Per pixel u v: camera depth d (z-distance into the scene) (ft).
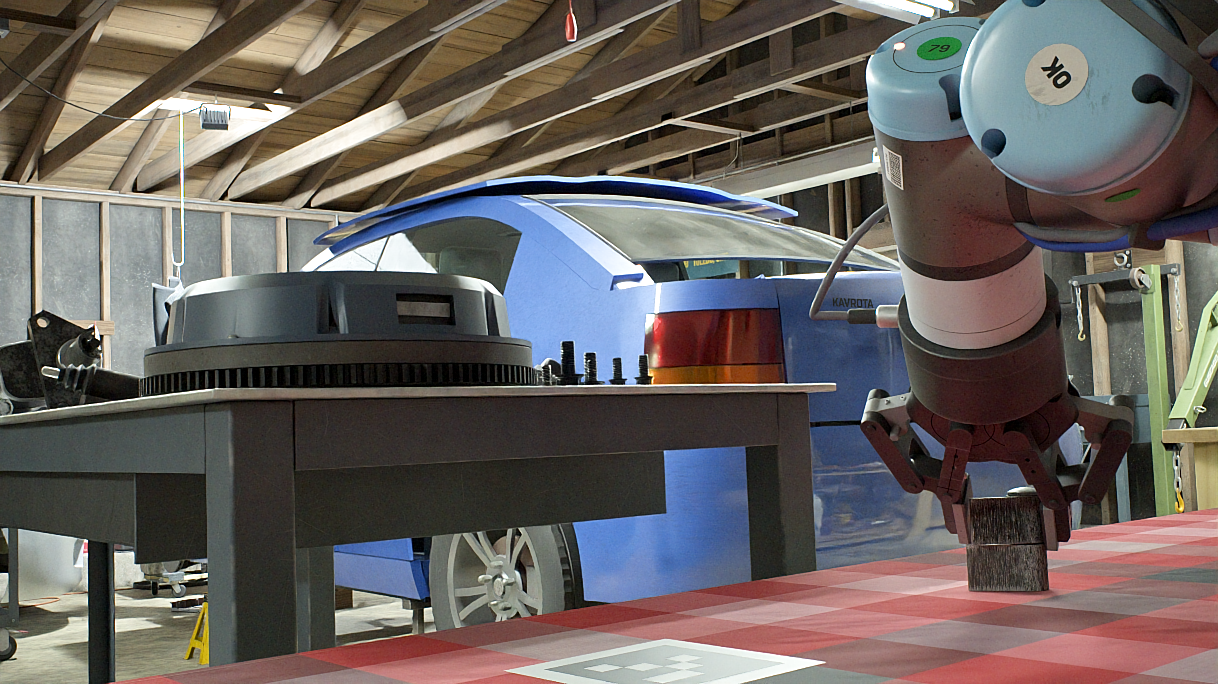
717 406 2.954
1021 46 1.189
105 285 25.915
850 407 9.110
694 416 2.904
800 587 2.379
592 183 12.584
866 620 1.959
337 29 22.700
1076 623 1.859
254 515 2.209
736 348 8.909
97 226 26.191
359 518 2.953
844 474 8.925
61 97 22.591
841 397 9.092
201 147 23.413
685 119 22.035
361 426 2.356
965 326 1.819
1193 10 1.153
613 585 9.138
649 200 12.578
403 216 13.058
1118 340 19.777
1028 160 1.182
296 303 2.474
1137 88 1.142
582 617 2.100
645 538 8.861
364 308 2.491
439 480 3.100
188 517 2.695
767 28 17.194
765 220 13.660
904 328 1.926
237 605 2.177
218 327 2.512
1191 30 1.157
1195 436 5.716
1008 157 1.195
